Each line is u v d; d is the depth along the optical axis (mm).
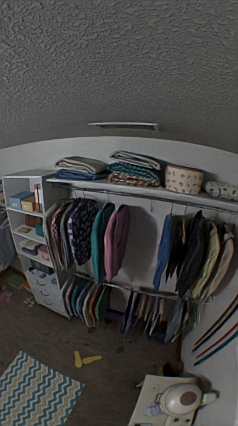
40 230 1530
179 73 163
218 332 882
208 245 1010
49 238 1305
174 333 1264
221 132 491
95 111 463
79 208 1194
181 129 640
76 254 1279
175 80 191
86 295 1697
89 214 1382
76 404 761
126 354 1530
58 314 2054
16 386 751
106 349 1594
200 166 1169
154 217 1464
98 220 1090
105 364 1372
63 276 1744
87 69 174
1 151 1760
